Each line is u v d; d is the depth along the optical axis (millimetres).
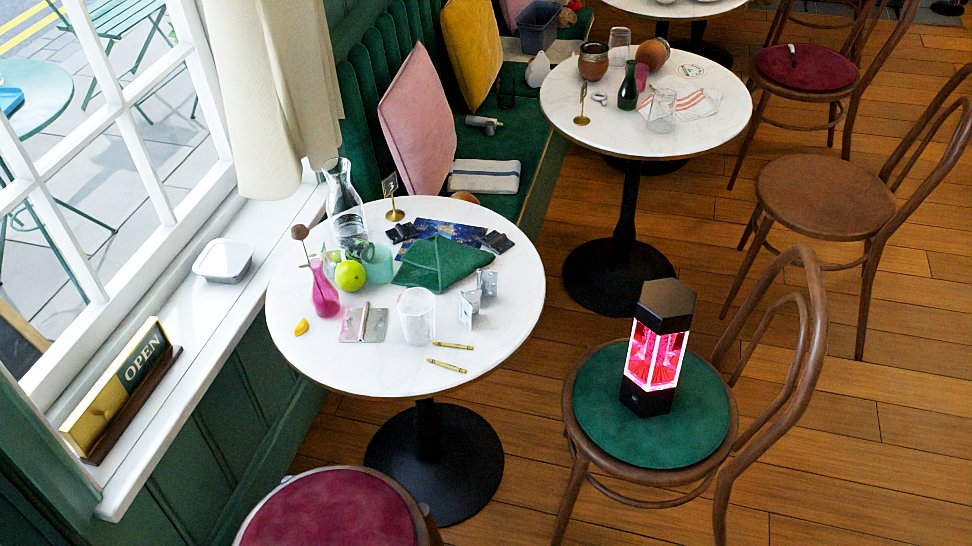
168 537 1577
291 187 1652
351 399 2234
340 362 1394
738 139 3171
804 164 2279
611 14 4094
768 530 1892
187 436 1585
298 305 1507
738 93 2051
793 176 2237
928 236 2684
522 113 2525
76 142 1394
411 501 1488
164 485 1532
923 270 2558
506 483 2013
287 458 2050
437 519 1924
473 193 2209
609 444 1550
